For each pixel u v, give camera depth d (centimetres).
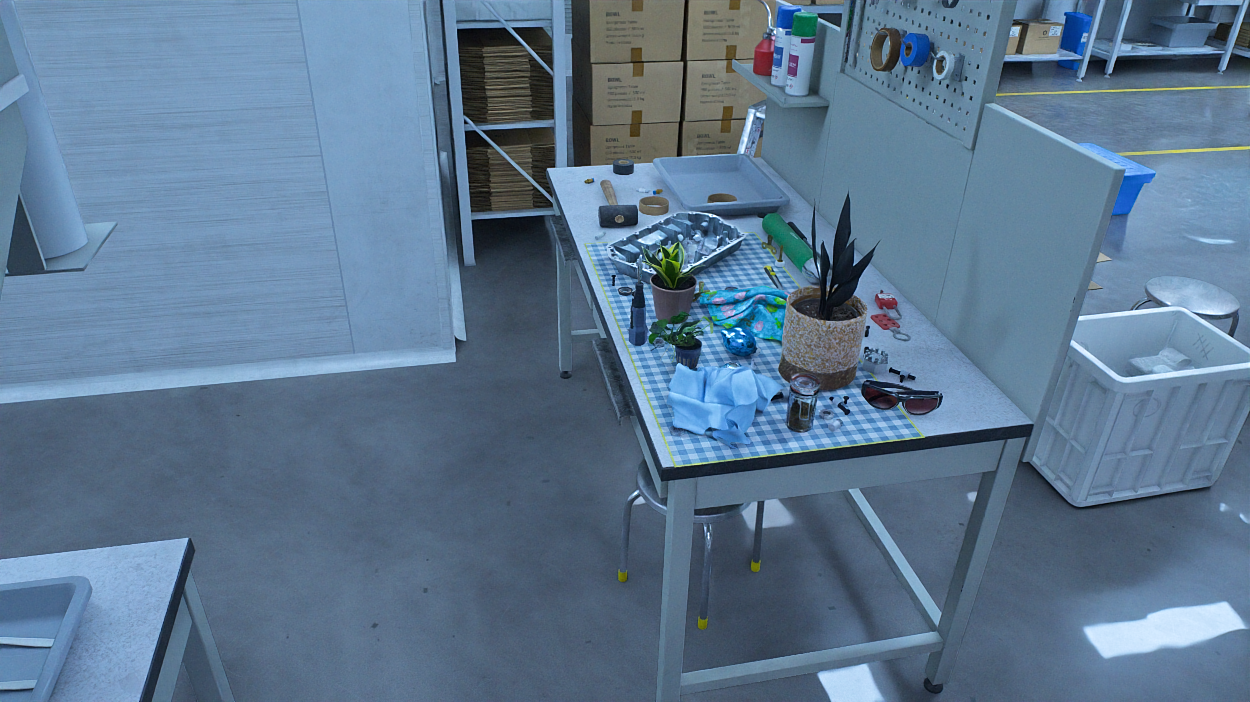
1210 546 239.4
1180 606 220.5
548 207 387.0
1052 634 212.3
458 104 346.9
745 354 174.5
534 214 382.9
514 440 275.9
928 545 238.3
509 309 349.7
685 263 212.6
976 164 168.7
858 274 153.6
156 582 122.0
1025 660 205.5
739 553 234.7
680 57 376.4
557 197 250.6
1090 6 736.1
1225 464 270.9
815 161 242.1
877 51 196.0
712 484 151.3
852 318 165.2
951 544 238.8
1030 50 683.2
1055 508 252.1
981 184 167.8
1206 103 642.8
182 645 124.7
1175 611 219.0
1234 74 725.8
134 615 116.8
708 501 153.2
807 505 251.7
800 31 225.1
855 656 185.0
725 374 156.7
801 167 252.0
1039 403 156.7
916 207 192.0
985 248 168.4
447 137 538.1
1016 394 163.1
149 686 108.5
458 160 358.5
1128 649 208.6
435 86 641.2
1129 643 210.1
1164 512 251.2
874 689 198.0
